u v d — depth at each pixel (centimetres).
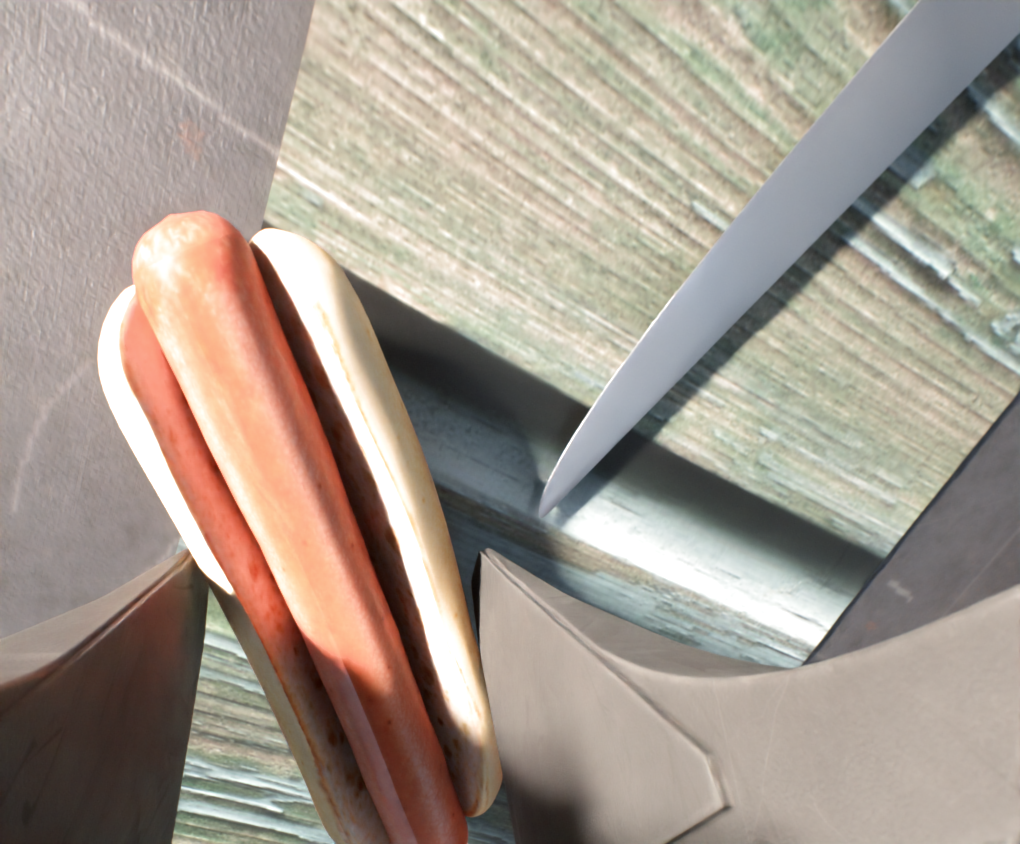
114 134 11.9
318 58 11.7
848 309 15.0
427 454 14.9
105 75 11.6
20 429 13.7
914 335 15.5
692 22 12.3
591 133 12.8
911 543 18.3
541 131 12.6
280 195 12.4
